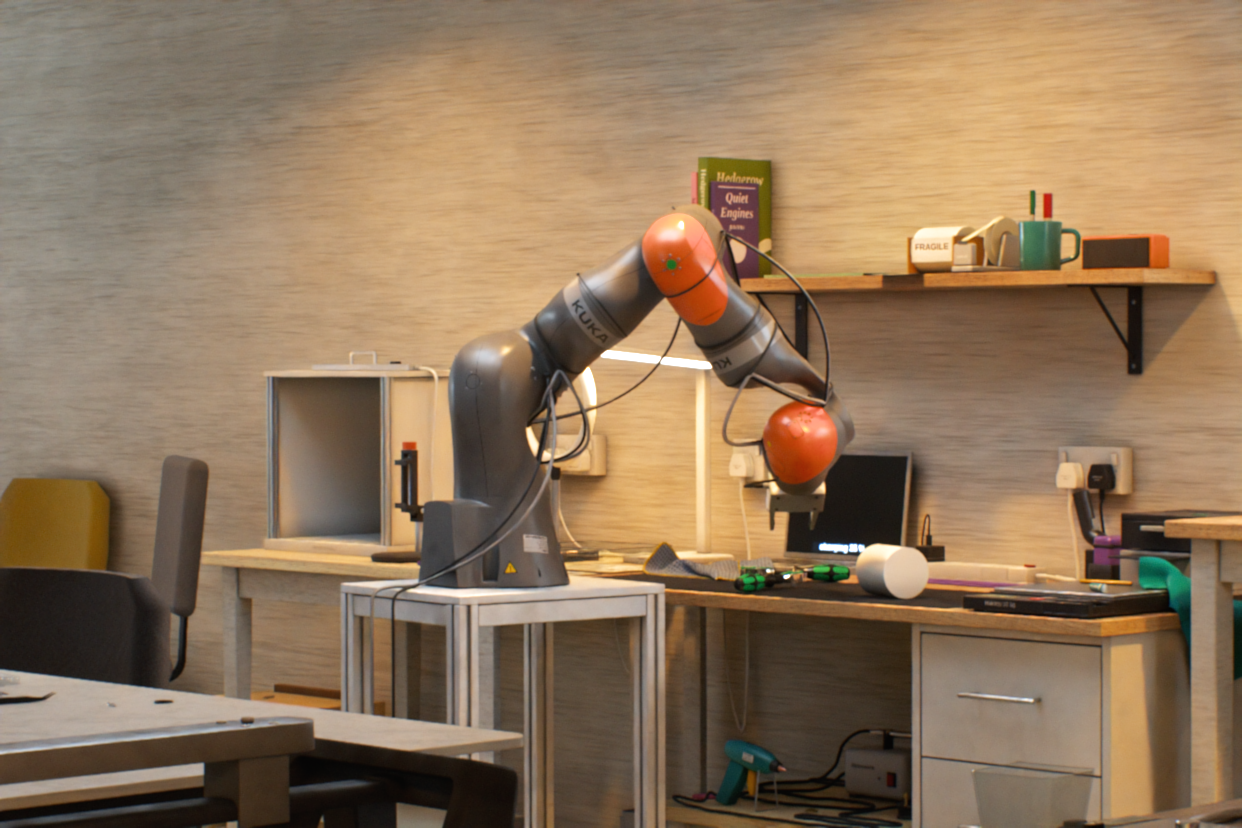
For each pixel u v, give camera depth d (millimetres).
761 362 5452
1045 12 6065
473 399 5520
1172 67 5857
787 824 5624
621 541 6915
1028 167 6100
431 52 7336
